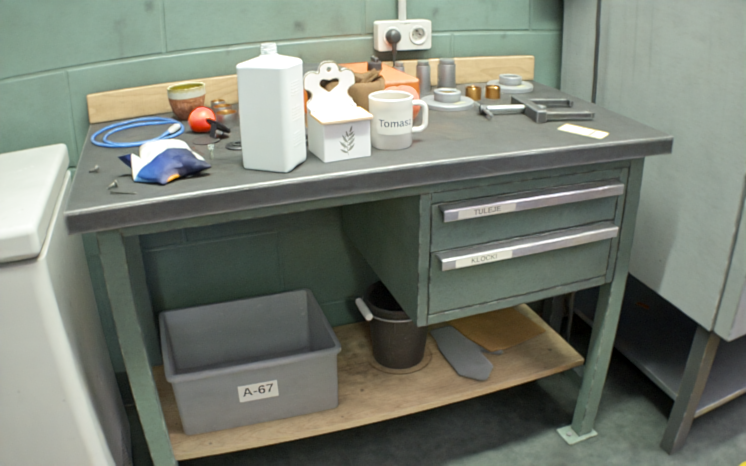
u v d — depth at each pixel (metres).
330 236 1.782
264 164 1.058
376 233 1.445
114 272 1.032
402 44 1.598
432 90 1.623
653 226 1.502
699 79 1.261
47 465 1.070
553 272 1.348
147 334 1.606
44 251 0.966
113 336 1.683
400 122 1.136
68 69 1.381
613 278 1.421
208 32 1.463
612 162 1.286
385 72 1.460
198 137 1.269
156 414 1.165
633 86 1.489
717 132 1.238
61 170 1.221
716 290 1.304
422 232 1.199
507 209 1.205
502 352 1.688
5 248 0.895
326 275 1.826
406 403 1.513
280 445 1.652
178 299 1.706
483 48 1.709
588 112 1.346
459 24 1.659
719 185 1.258
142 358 1.110
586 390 1.573
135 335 1.088
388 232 1.366
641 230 1.550
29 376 0.992
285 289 1.801
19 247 0.903
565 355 1.664
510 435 1.663
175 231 1.630
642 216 1.539
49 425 1.040
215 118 1.299
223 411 1.401
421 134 1.249
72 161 1.469
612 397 1.777
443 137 1.229
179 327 1.591
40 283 0.945
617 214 1.349
